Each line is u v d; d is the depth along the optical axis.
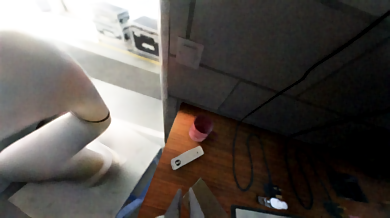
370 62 0.267
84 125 0.221
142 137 0.493
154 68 1.968
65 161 0.217
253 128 0.559
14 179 0.173
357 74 0.294
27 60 0.080
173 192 0.337
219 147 0.457
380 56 0.254
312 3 0.215
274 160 0.483
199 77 0.418
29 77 0.081
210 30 0.289
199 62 0.359
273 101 0.431
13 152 0.171
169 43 0.333
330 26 0.234
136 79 1.714
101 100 0.168
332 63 0.287
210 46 0.320
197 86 0.458
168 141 0.422
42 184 0.343
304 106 0.417
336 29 0.236
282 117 0.493
